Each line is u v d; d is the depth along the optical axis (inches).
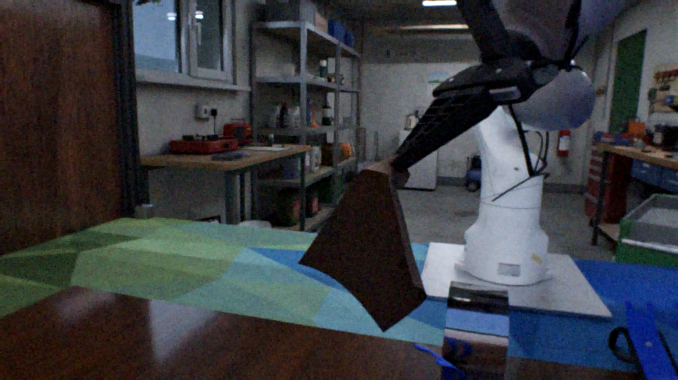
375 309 19.10
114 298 27.94
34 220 38.06
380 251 18.48
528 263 31.04
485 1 16.51
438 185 266.08
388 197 17.58
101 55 44.04
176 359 21.36
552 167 249.01
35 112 37.40
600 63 225.69
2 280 30.35
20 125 36.13
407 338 24.20
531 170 29.64
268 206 158.93
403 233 15.55
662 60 154.69
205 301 28.24
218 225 46.55
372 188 17.34
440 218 183.88
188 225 46.25
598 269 35.41
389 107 267.03
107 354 21.54
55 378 19.38
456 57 252.10
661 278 33.50
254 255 37.36
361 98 270.46
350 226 17.68
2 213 35.12
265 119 151.28
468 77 17.54
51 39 38.30
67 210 41.44
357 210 17.47
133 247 38.59
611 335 23.35
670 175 95.34
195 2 106.49
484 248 31.98
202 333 23.96
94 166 44.31
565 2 14.93
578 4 15.34
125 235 42.10
